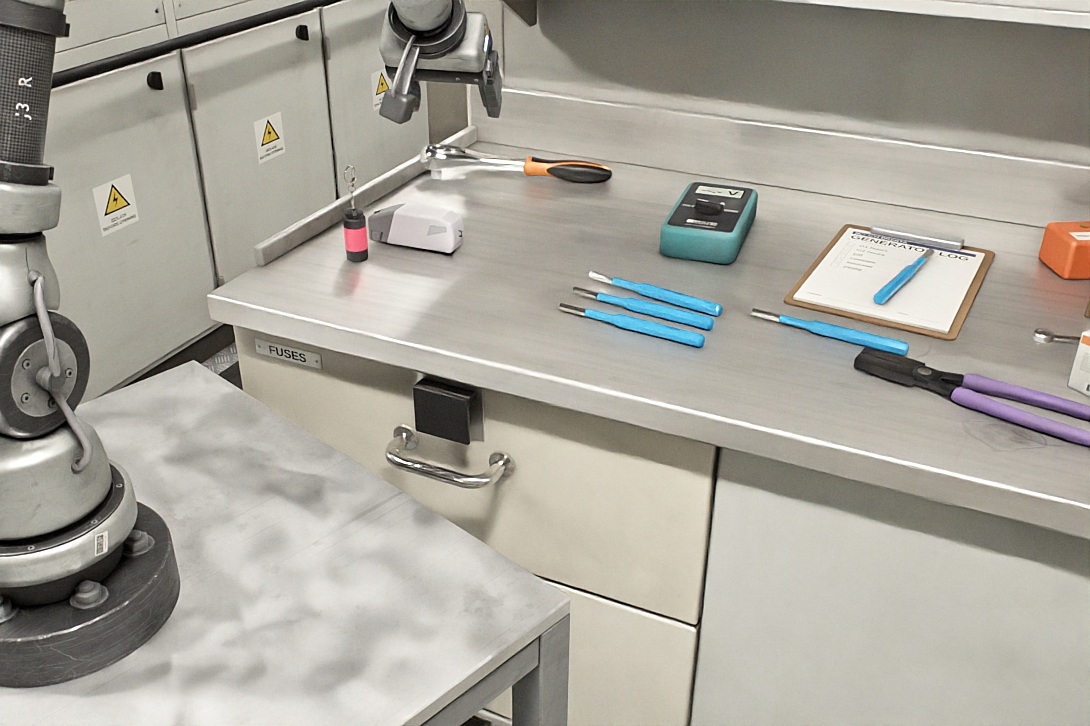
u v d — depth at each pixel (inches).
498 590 33.15
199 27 97.20
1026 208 48.90
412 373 40.83
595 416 37.99
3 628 29.04
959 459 32.61
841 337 39.05
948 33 47.75
